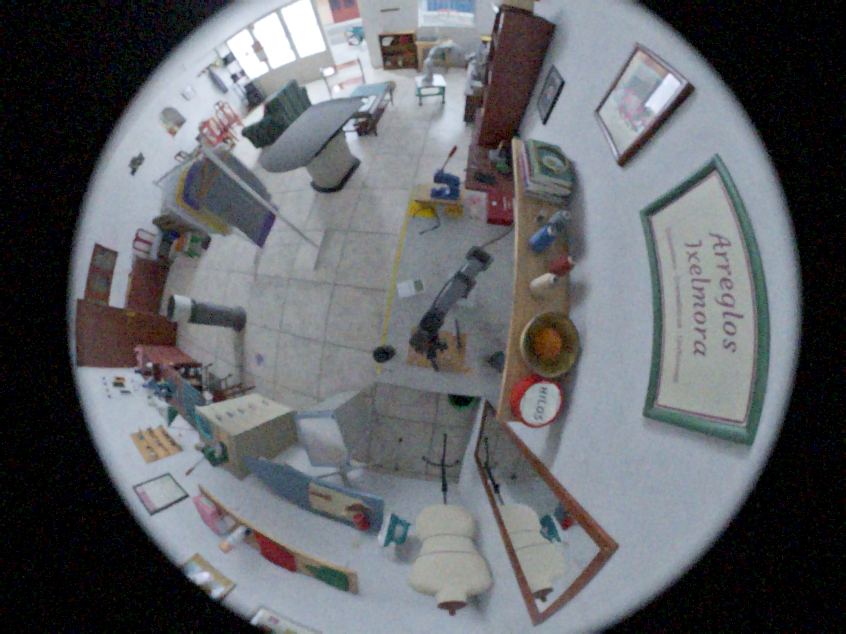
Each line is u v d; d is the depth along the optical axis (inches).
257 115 101.92
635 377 12.10
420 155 86.56
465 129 89.77
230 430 37.09
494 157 52.34
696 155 4.87
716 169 3.45
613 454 11.54
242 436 39.13
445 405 71.22
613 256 16.71
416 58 94.88
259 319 75.62
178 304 39.82
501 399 23.00
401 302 44.57
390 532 29.32
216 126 68.29
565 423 20.14
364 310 76.11
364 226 80.99
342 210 82.32
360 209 82.22
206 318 53.58
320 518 33.75
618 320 15.48
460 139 88.40
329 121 56.69
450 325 43.87
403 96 95.80
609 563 4.60
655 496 5.51
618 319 15.49
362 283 77.56
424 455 68.28
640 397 10.98
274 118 69.17
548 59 22.20
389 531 29.51
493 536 24.69
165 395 34.15
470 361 42.80
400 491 54.90
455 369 42.43
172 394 38.24
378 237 80.19
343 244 79.93
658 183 9.62
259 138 80.60
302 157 53.87
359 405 61.28
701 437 4.42
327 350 73.98
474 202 48.01
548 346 20.68
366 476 59.66
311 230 81.16
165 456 18.88
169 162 54.30
